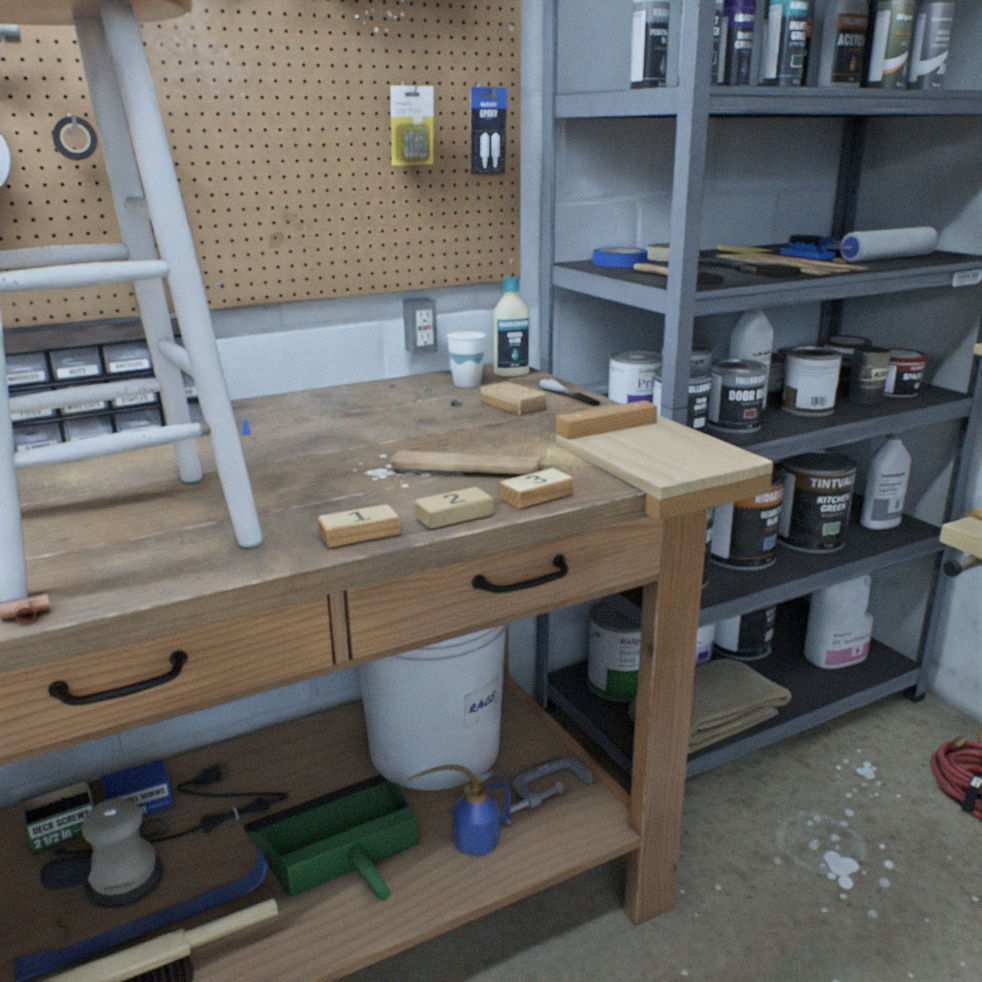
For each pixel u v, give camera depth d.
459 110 1.679
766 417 1.865
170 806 1.653
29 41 1.334
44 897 1.461
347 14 1.532
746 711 2.020
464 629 1.235
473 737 1.675
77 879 1.440
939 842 1.835
